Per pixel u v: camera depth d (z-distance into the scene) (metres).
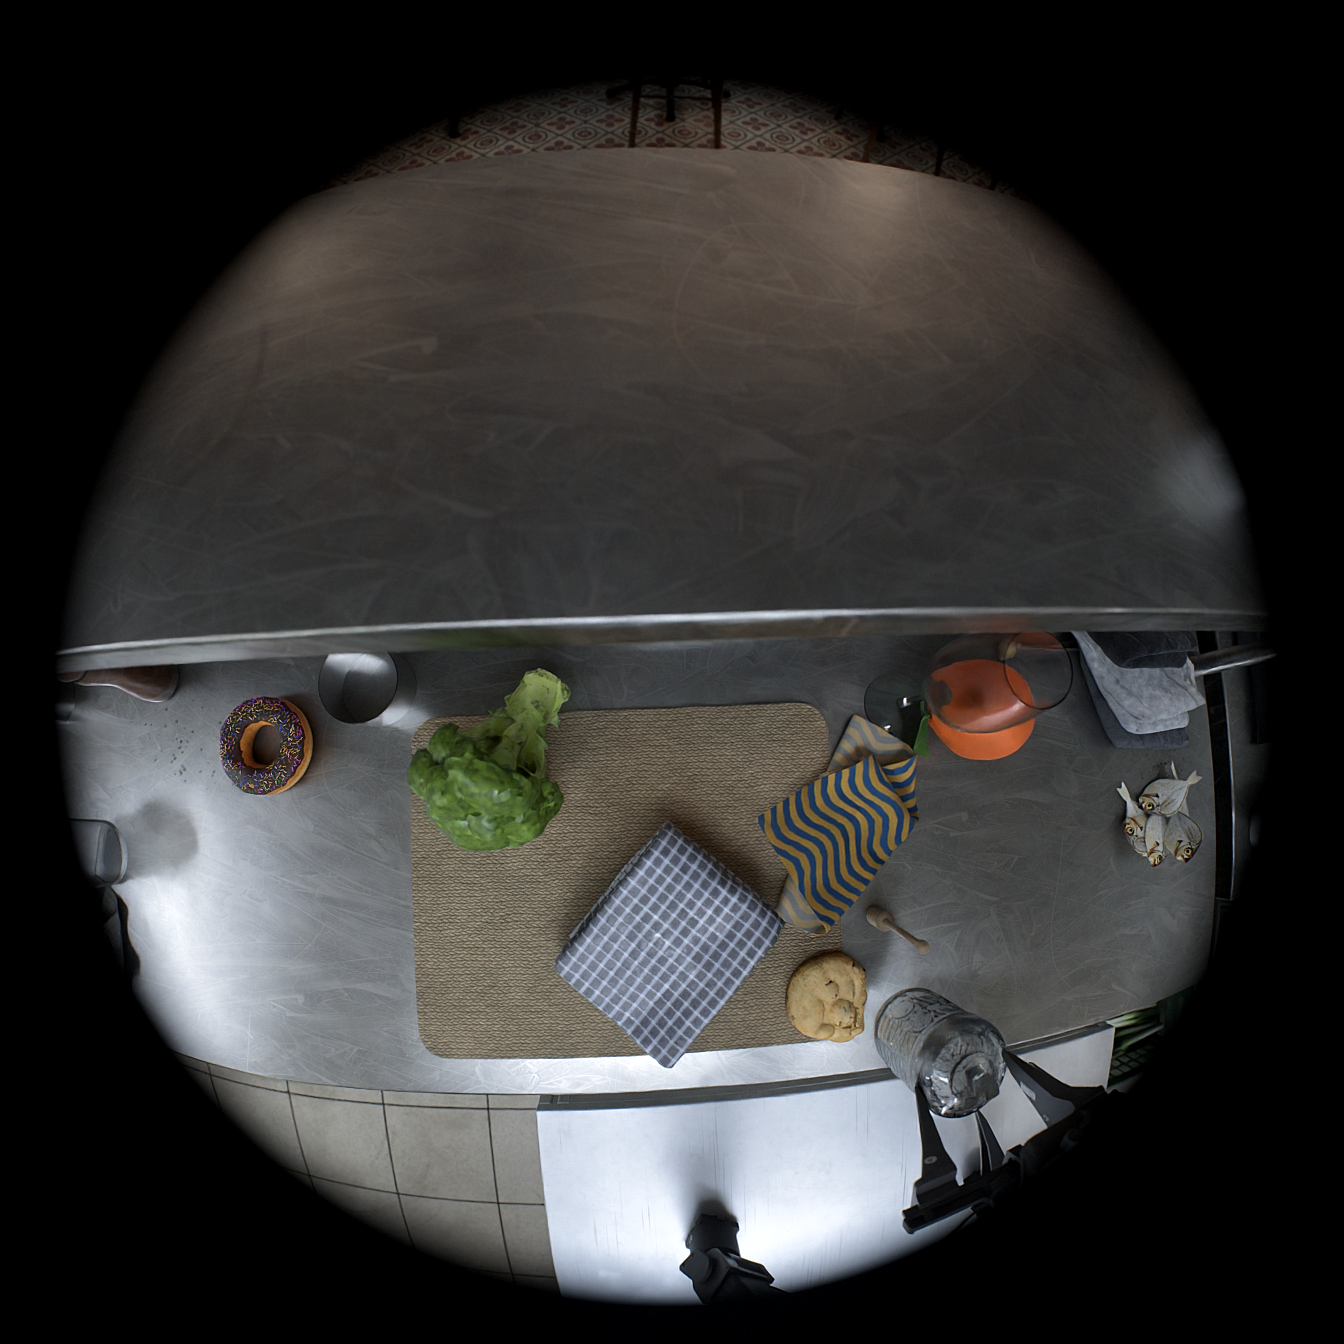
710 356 0.246
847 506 0.238
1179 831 0.526
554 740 0.552
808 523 0.236
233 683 0.550
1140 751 0.578
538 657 0.567
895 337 0.253
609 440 0.238
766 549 0.234
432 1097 1.300
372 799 0.540
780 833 0.542
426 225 0.254
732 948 0.463
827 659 0.578
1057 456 0.247
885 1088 0.612
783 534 0.235
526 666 0.565
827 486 0.239
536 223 0.255
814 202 0.265
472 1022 0.510
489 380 0.241
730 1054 0.518
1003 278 0.263
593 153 0.265
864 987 0.514
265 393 0.237
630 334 0.247
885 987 0.532
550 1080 0.508
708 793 0.550
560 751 0.550
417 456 0.234
